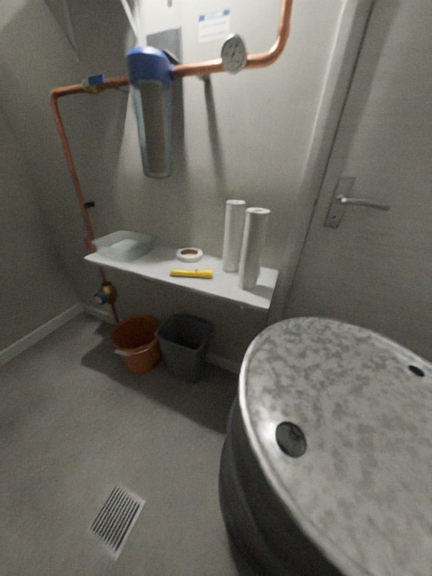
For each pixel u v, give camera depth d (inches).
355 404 14.24
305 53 17.89
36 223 46.47
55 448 33.14
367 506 9.74
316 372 16.50
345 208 22.95
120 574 22.71
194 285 25.95
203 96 22.89
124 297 50.97
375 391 15.09
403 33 15.15
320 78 18.34
